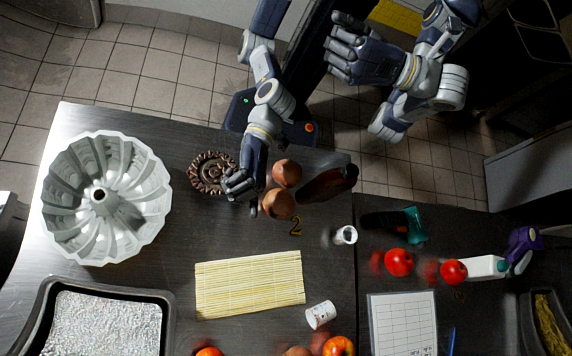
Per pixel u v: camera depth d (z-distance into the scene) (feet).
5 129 4.366
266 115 1.941
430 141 7.526
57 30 5.109
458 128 8.050
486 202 7.626
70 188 1.937
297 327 2.257
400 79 1.653
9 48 4.753
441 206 3.176
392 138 2.665
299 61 4.000
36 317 1.530
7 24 4.869
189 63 5.879
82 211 1.966
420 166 7.167
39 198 1.650
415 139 7.366
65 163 1.871
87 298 1.724
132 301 1.830
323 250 2.506
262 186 1.896
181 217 2.202
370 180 6.555
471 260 2.816
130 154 2.066
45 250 1.811
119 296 1.896
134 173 2.136
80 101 4.952
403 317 2.636
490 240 3.300
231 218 2.322
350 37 1.512
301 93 4.568
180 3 5.309
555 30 6.100
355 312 2.446
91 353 1.633
